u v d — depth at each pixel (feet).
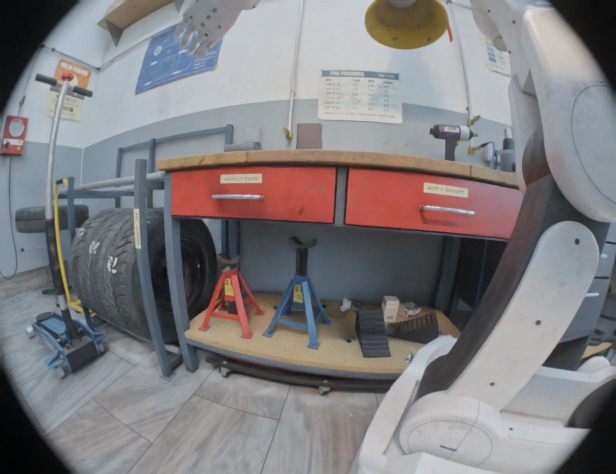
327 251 3.566
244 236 3.747
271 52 3.141
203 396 2.002
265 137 3.422
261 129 3.351
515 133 0.773
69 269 1.992
